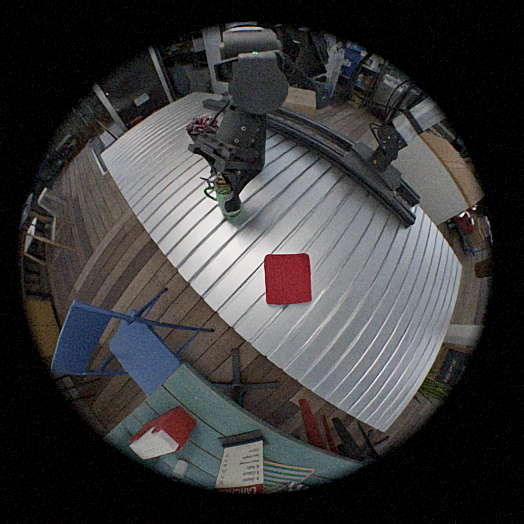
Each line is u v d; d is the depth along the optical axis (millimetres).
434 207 598
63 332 233
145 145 485
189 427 209
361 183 393
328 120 1573
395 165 774
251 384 842
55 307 983
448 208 498
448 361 559
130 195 412
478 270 915
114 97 463
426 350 266
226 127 175
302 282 299
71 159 1814
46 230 1254
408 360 266
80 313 277
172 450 138
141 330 545
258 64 77
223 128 177
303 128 476
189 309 1015
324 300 323
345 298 322
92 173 1496
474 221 828
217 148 175
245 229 367
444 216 543
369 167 367
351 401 253
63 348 234
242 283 337
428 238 358
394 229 364
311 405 813
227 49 84
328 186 398
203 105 529
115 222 1219
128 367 495
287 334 318
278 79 90
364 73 1266
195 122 343
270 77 89
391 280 329
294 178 406
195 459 195
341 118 1613
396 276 330
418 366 256
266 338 306
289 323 313
